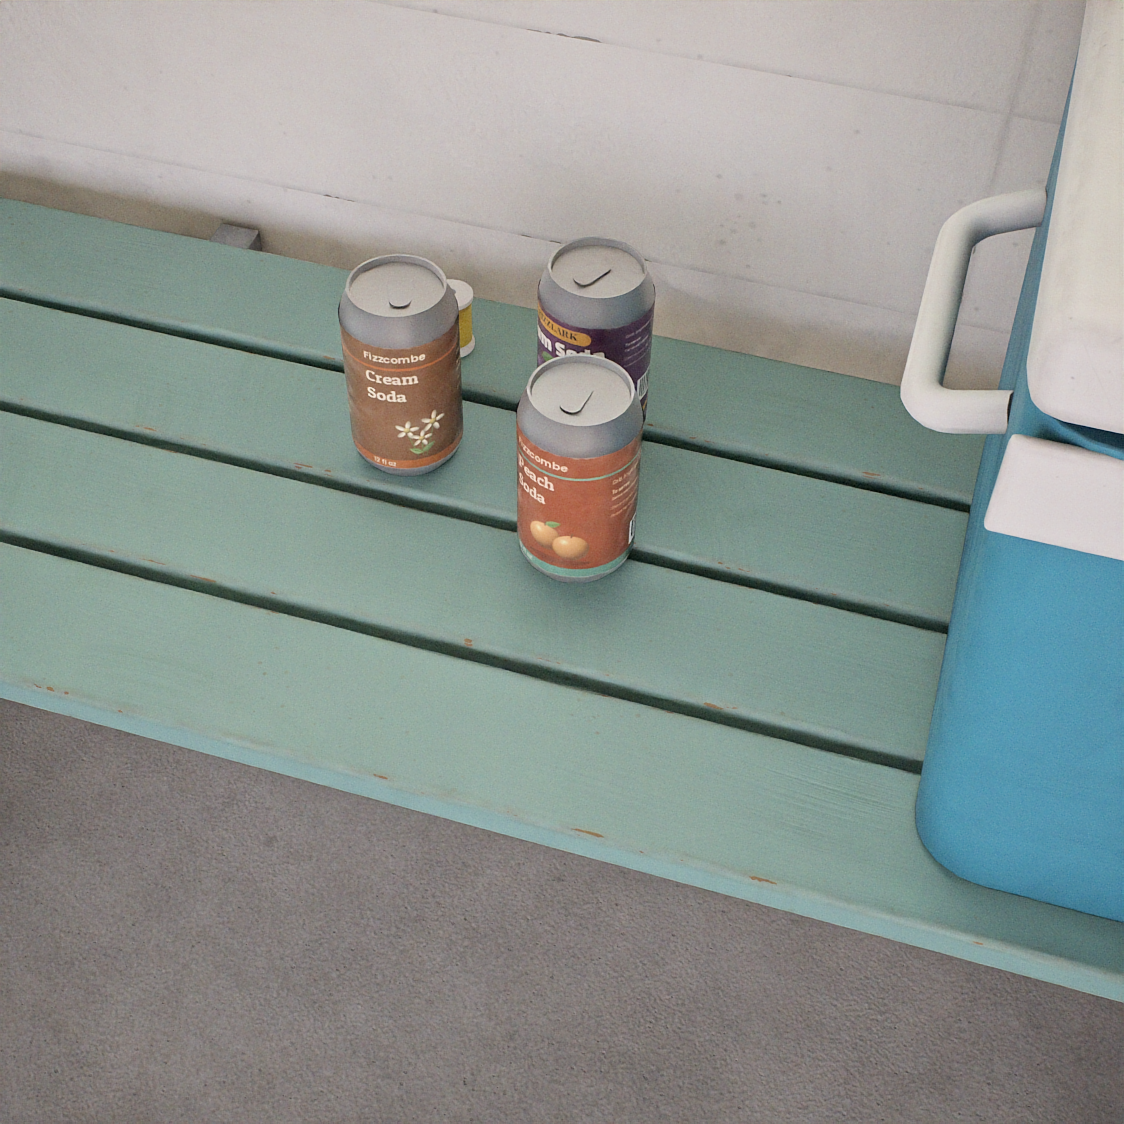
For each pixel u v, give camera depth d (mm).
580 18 941
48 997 1185
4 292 1055
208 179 1125
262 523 912
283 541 903
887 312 1038
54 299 1046
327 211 1114
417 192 1071
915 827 785
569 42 963
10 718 1353
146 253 1075
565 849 792
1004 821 713
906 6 880
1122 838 697
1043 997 1204
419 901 1246
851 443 967
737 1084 1152
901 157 951
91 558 903
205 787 1312
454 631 862
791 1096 1147
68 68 1084
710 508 929
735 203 1006
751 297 1061
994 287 994
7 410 987
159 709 822
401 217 1099
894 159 954
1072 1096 1152
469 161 1042
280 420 970
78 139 1124
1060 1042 1180
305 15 1002
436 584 884
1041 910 756
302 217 1124
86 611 865
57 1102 1132
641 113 982
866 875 766
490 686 837
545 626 866
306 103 1048
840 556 906
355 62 1016
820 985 1206
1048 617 606
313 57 1022
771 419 979
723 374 1006
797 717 829
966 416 650
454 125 1027
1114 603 588
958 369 1053
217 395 984
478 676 841
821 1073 1159
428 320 856
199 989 1192
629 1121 1132
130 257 1071
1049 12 860
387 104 1030
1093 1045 1179
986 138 928
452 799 791
